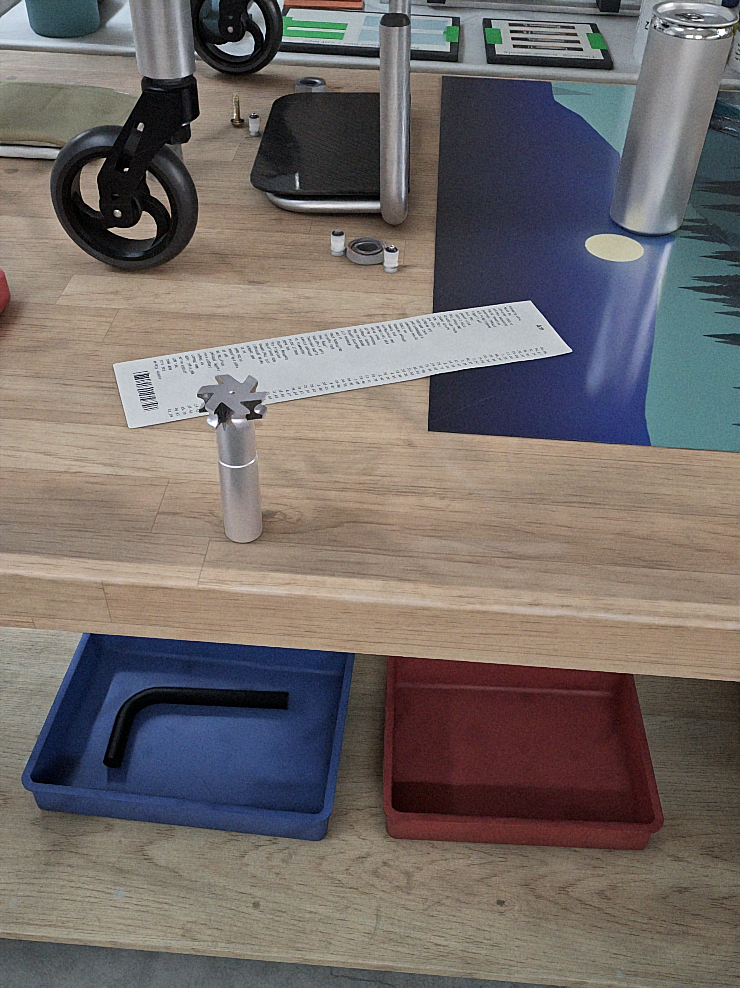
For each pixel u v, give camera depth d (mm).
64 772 1106
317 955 964
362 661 1247
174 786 1097
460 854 1050
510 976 957
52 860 1030
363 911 999
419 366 587
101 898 1001
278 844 1052
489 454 526
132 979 1154
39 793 1043
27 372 572
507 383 576
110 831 1057
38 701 1184
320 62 1027
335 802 1093
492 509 493
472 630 453
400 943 975
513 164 827
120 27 1091
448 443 533
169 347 597
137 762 1119
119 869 1025
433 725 1171
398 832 1046
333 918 992
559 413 555
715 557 471
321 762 1127
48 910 989
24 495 489
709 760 1150
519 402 562
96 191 763
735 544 478
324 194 728
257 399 413
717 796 1114
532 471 517
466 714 1184
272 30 938
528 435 538
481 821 1016
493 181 799
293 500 493
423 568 459
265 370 579
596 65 1028
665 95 657
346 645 468
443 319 629
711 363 600
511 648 460
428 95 954
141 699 1163
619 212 728
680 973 962
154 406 549
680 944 983
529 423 547
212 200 757
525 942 980
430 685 1214
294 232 720
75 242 651
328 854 1045
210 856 1039
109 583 449
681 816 1093
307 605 449
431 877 1029
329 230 724
